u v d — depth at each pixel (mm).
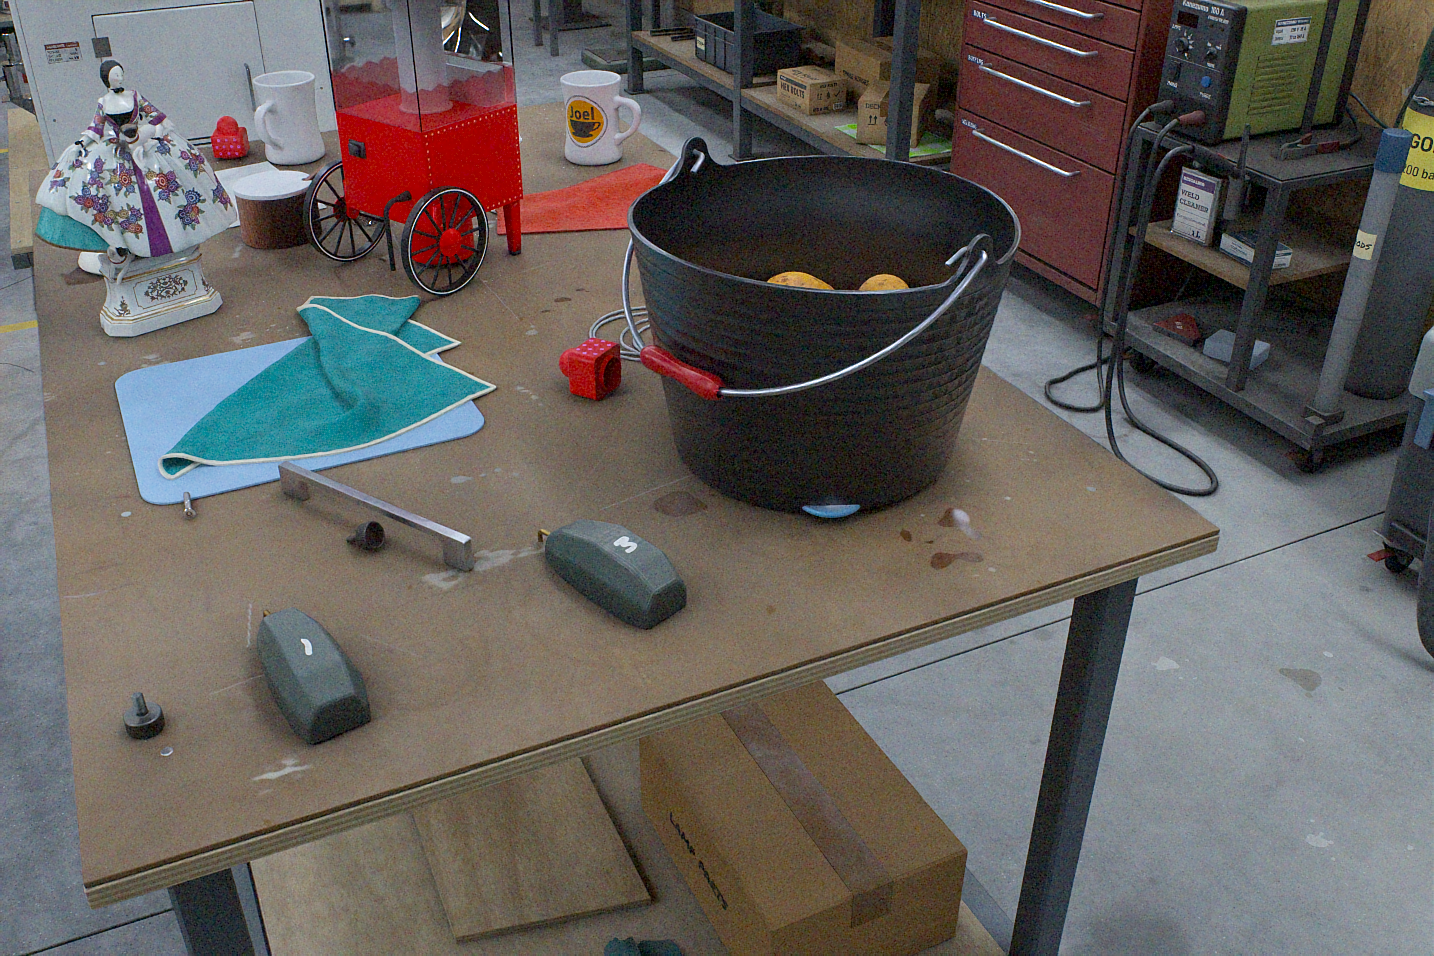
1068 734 1242
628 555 987
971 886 1537
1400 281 2597
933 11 4353
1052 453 1214
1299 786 1954
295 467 1131
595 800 1623
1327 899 1768
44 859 1821
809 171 1255
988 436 1242
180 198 1390
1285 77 2693
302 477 1122
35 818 1887
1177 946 1703
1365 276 2471
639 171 1906
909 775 1975
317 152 1949
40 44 3292
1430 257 2563
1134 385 3084
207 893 866
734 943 1413
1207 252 2816
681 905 1497
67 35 3310
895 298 976
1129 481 1172
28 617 2299
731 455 1104
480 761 865
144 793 836
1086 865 1823
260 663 950
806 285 1238
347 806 833
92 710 904
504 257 1626
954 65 4317
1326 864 1822
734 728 1547
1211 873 1809
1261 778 1968
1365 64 2920
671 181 1193
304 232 1656
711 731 1543
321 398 1286
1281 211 2563
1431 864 1820
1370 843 1855
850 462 1077
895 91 3561
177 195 1388
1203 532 1101
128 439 1226
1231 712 2097
